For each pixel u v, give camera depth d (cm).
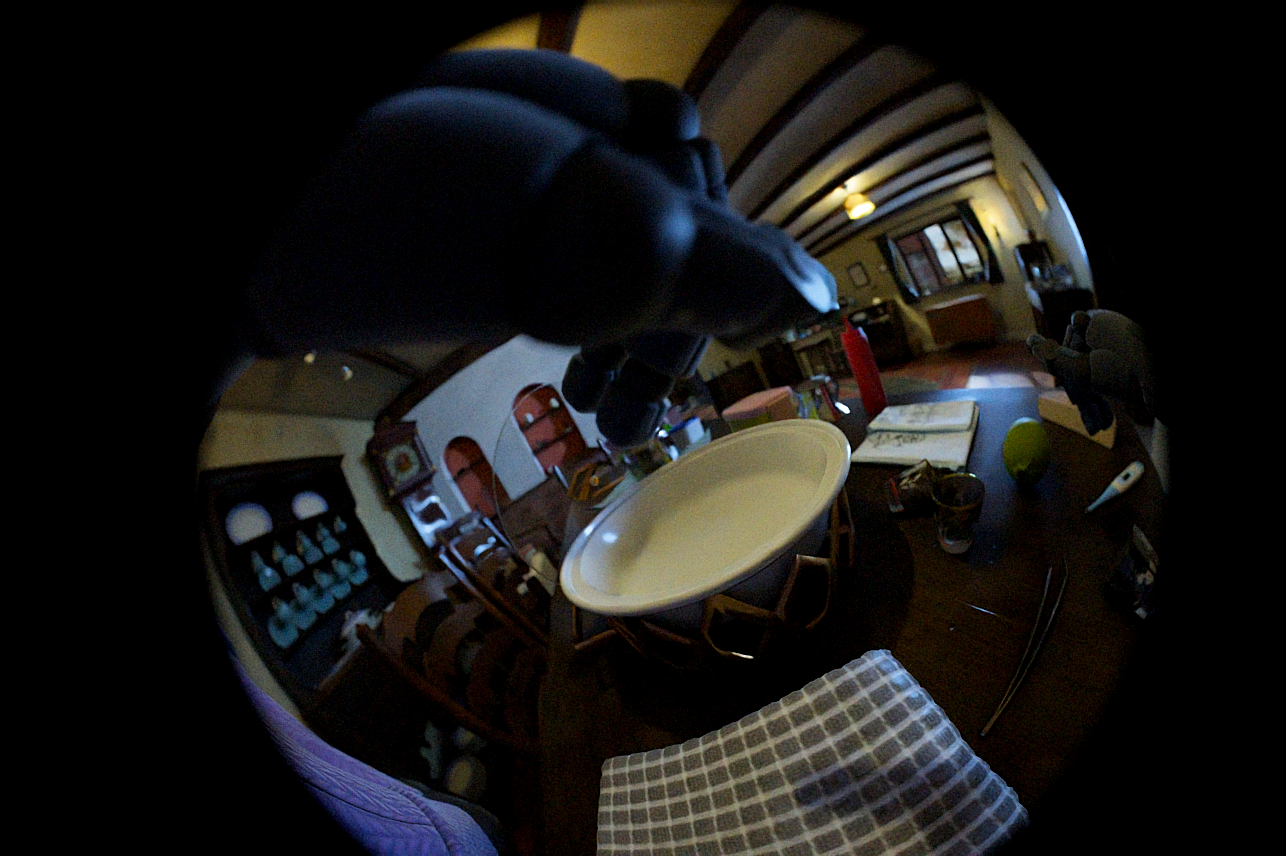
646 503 40.2
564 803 9.8
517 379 188.1
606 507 38.1
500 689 103.7
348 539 75.6
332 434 80.9
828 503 14.5
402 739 28.5
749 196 144.8
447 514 158.4
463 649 131.8
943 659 9.5
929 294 244.6
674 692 18.5
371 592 78.2
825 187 138.4
